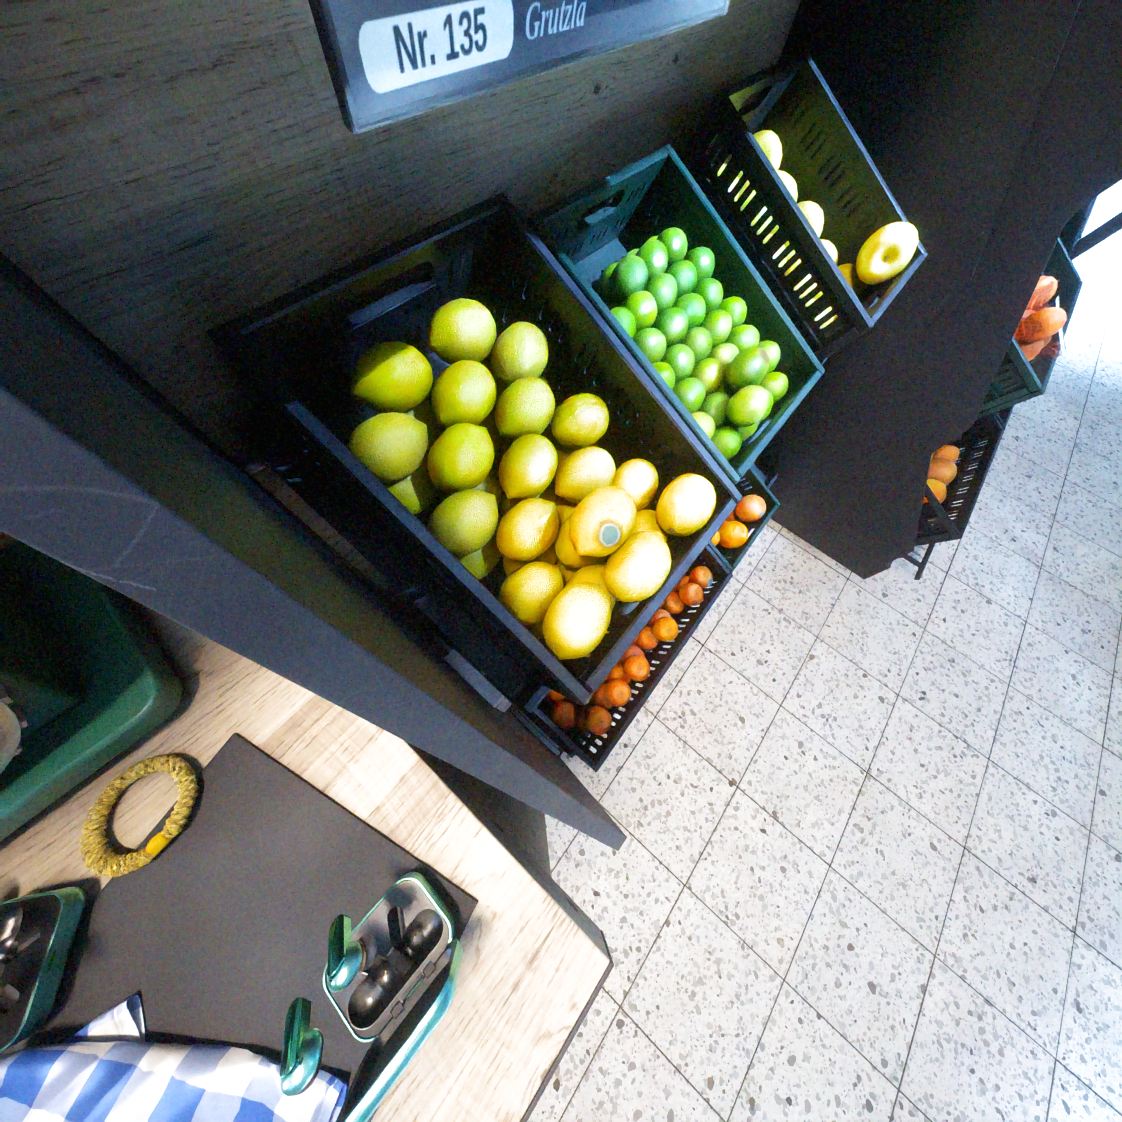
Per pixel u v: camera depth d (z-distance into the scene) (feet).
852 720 3.818
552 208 1.371
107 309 0.861
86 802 0.786
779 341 1.879
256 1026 0.662
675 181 1.707
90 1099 0.580
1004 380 2.976
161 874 0.738
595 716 2.588
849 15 2.024
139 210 0.811
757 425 1.730
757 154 1.683
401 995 0.654
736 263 1.771
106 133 0.726
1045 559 4.798
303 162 0.961
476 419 1.224
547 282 1.228
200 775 0.810
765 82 1.816
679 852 3.263
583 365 1.375
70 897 0.689
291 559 0.365
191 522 0.190
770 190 1.735
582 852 3.220
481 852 0.793
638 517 1.367
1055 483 5.359
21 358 0.195
